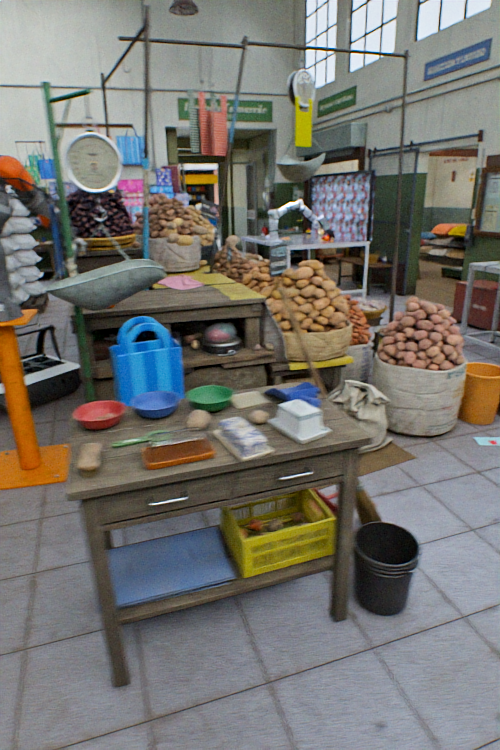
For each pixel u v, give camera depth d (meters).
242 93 9.970
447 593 1.901
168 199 3.805
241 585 1.658
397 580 1.724
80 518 2.405
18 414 2.696
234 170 13.698
